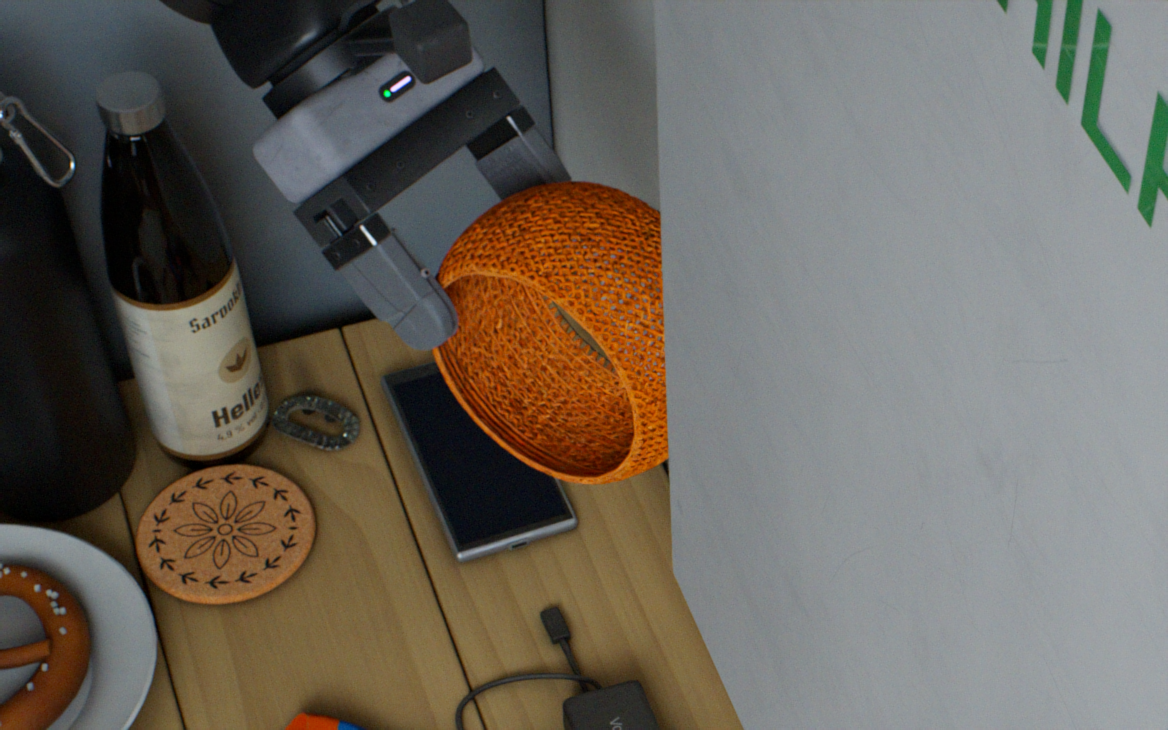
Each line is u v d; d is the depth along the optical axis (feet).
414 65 2.944
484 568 4.288
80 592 4.097
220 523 4.251
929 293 1.254
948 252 1.208
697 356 1.804
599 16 4.018
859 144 1.293
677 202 1.726
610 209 3.186
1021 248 1.112
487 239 3.160
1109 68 0.963
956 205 1.178
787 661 1.809
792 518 1.668
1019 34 1.041
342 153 3.102
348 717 4.054
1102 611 1.148
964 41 1.104
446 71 2.969
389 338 4.612
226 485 4.306
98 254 4.377
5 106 3.678
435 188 4.630
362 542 4.293
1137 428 1.044
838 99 1.305
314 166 3.116
